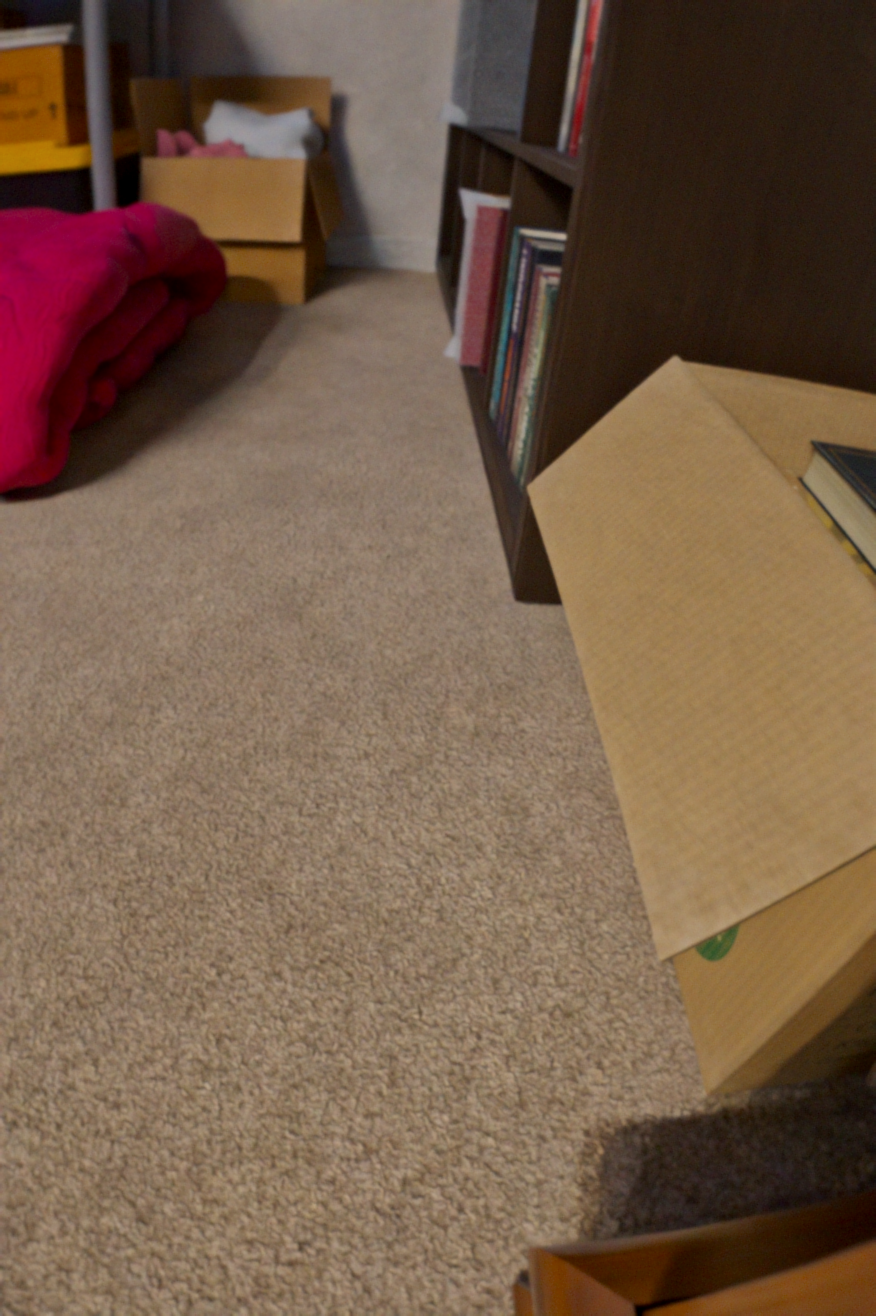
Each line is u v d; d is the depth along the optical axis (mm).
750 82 446
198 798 560
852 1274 131
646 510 449
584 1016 461
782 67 437
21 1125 370
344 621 731
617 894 532
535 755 625
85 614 706
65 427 855
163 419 1045
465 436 1069
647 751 357
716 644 355
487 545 854
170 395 1113
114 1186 355
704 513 406
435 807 576
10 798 539
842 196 501
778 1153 397
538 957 490
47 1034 413
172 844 527
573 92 669
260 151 1396
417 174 1695
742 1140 403
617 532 461
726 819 304
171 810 549
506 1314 328
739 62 436
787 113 460
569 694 683
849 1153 396
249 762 591
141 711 620
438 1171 383
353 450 1005
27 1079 390
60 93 1143
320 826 553
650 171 494
